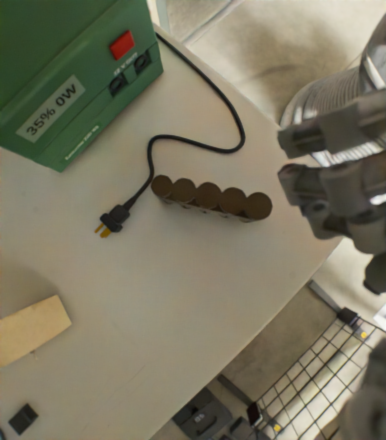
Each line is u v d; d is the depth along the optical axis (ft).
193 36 3.785
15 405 1.138
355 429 0.286
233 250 1.195
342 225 0.594
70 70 0.777
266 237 1.200
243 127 1.230
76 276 1.180
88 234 1.192
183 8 3.138
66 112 0.911
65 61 0.739
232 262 1.192
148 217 1.200
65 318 1.108
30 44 0.737
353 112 0.448
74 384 1.148
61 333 1.162
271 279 1.189
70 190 1.203
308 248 1.199
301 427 3.464
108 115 1.145
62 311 1.114
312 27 3.838
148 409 1.145
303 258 1.196
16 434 1.130
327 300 3.516
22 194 1.200
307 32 3.831
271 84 3.764
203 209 0.999
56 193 1.202
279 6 3.855
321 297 3.526
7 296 1.169
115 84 1.075
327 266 3.610
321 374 3.515
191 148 1.221
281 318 3.561
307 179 0.594
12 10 0.743
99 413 1.140
